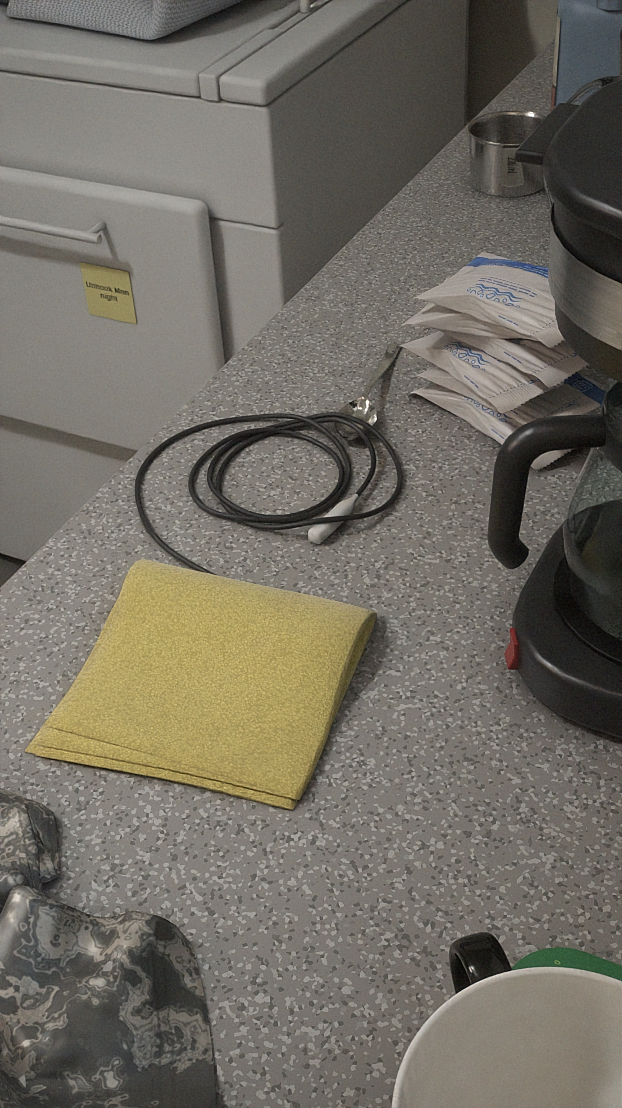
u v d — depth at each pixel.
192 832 0.634
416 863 0.613
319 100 1.542
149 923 0.570
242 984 0.568
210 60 1.478
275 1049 0.544
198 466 0.868
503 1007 0.487
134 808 0.648
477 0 1.988
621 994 0.474
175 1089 0.527
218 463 0.873
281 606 0.724
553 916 0.586
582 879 0.601
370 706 0.693
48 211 1.638
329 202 1.639
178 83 1.466
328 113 1.573
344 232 1.704
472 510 0.819
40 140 1.615
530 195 1.169
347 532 0.808
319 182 1.599
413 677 0.708
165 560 0.797
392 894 0.600
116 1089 0.524
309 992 0.563
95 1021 0.535
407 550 0.792
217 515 0.823
